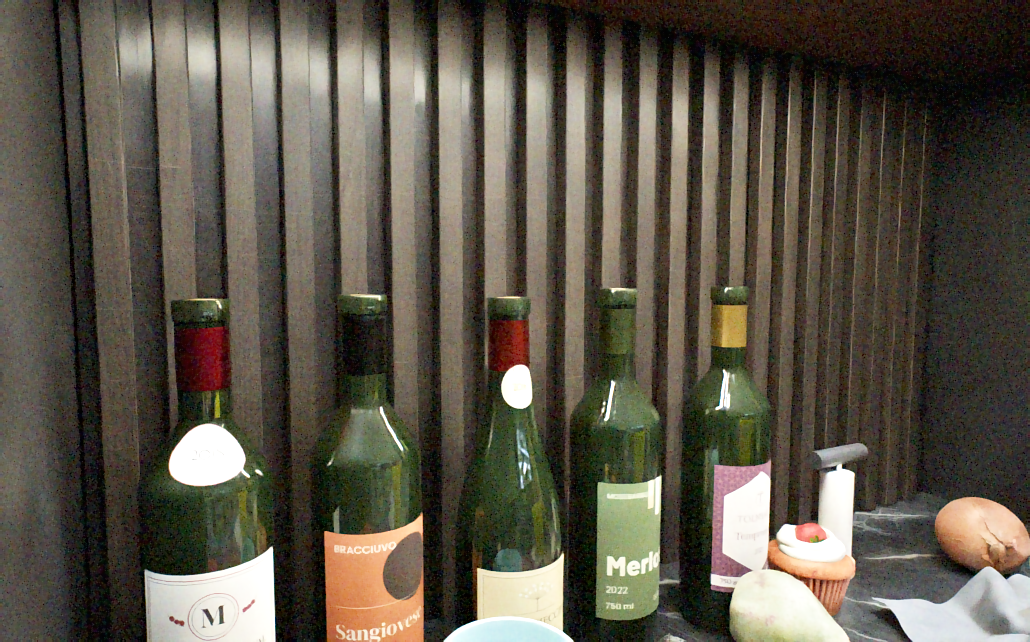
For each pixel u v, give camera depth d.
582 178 0.611
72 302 0.454
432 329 0.572
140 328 0.471
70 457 0.414
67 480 0.398
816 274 0.766
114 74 0.440
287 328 0.502
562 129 0.605
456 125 0.551
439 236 0.552
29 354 0.299
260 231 0.503
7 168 0.273
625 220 0.656
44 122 0.372
